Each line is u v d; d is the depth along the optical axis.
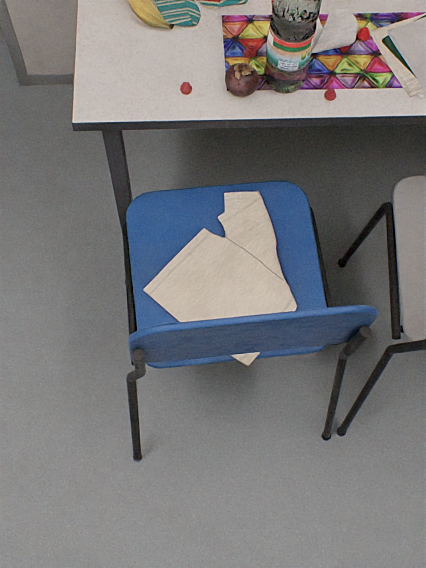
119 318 1.892
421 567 1.652
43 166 2.087
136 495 1.702
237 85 1.244
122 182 1.507
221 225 1.504
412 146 2.153
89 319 1.889
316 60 1.325
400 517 1.697
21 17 1.966
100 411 1.785
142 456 1.734
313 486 1.722
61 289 1.923
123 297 1.918
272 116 1.269
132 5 1.336
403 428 1.788
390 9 1.385
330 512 1.698
